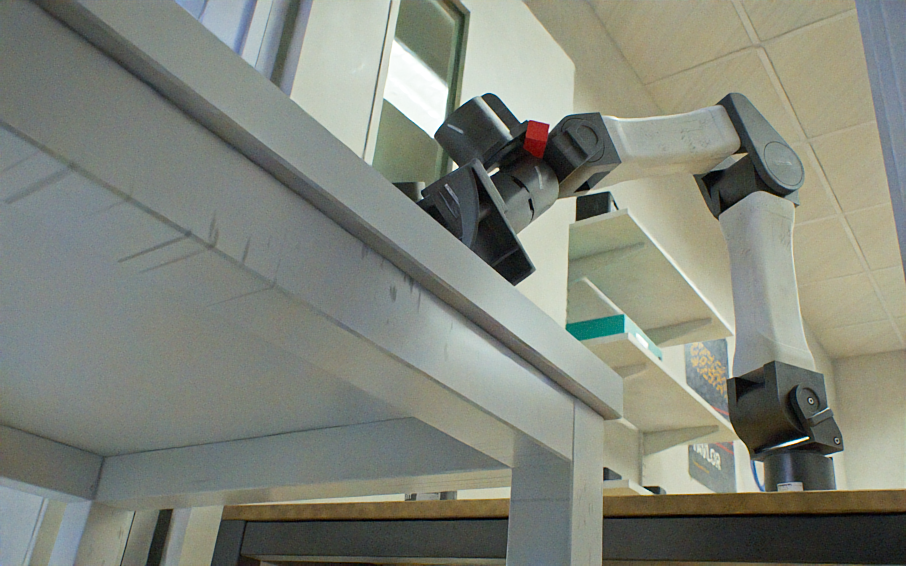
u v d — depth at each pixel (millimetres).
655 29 2846
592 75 2674
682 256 3083
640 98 3039
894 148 458
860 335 4834
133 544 935
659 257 2140
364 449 604
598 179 794
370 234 360
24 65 243
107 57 268
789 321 790
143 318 474
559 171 740
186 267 306
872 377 4982
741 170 862
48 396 638
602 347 1872
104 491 782
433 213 698
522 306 458
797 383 749
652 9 2767
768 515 607
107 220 279
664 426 2332
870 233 3854
